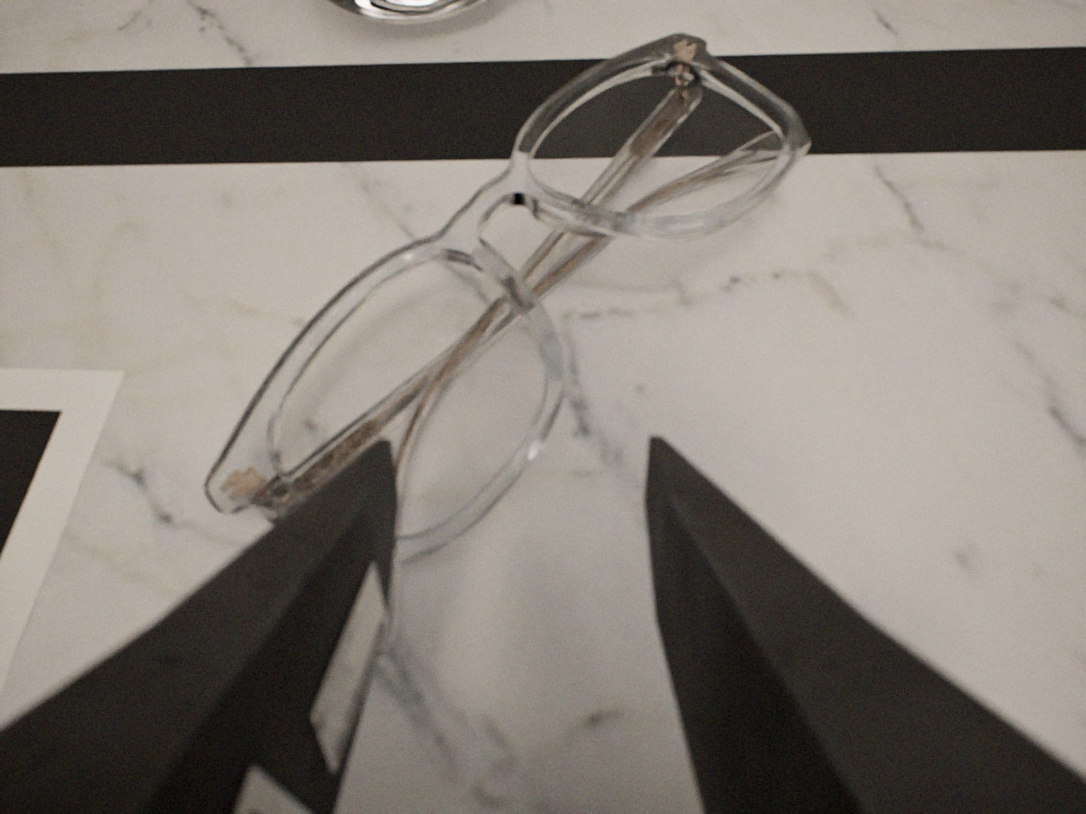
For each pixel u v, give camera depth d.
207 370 0.163
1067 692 0.122
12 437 0.157
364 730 0.126
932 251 0.167
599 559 0.137
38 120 0.206
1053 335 0.155
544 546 0.139
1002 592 0.130
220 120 0.202
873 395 0.151
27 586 0.141
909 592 0.131
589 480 0.145
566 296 0.167
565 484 0.145
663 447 0.094
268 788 0.065
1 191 0.193
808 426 0.148
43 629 0.137
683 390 0.154
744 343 0.158
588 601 0.134
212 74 0.211
